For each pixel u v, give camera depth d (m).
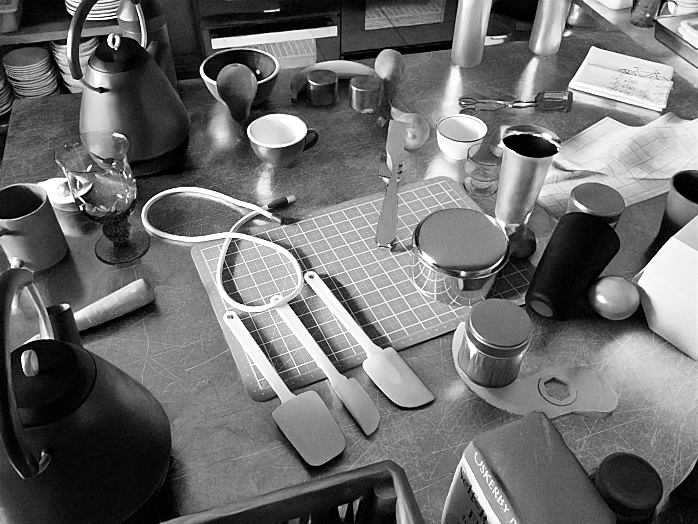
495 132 1.110
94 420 0.560
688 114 1.244
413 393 0.763
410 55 1.398
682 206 0.903
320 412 0.734
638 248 0.966
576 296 0.834
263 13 2.442
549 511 0.471
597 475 0.602
